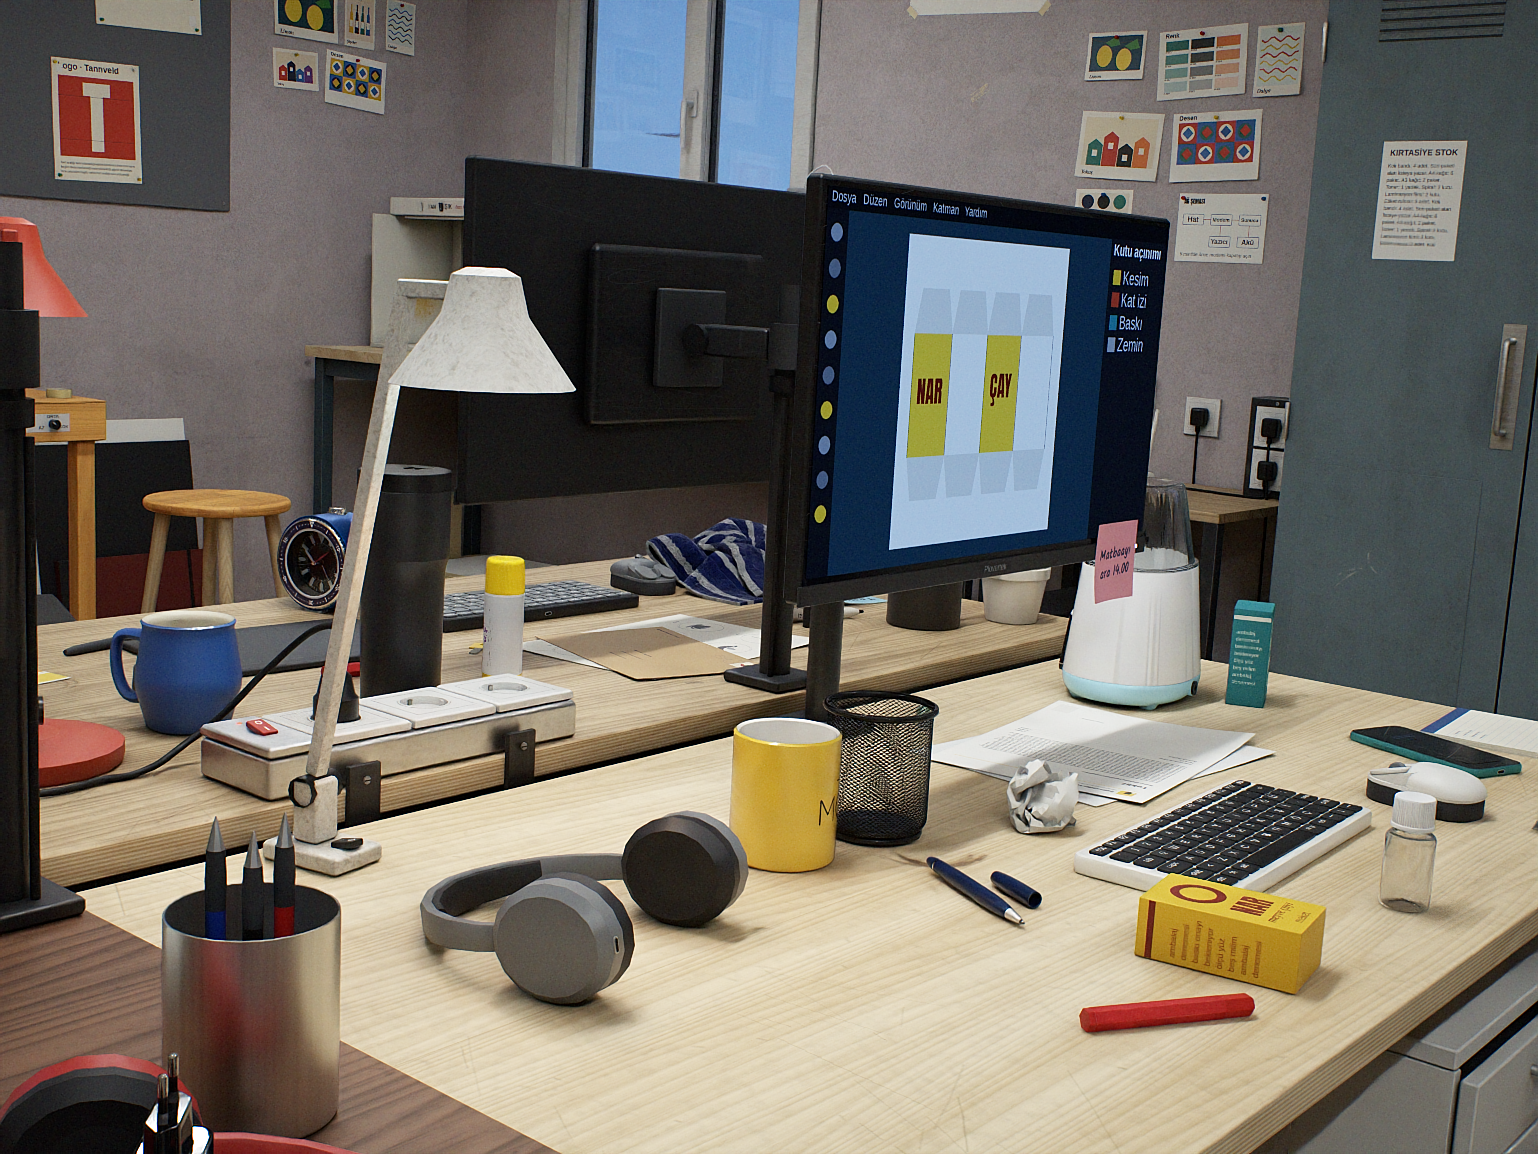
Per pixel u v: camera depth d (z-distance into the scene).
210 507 3.846
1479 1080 1.371
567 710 1.536
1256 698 1.897
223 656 1.488
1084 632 1.864
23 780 1.053
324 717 1.232
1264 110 3.804
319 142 5.085
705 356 1.846
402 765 1.404
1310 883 1.323
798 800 1.272
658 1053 0.973
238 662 1.510
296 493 5.198
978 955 1.142
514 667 1.675
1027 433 1.565
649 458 1.850
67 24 4.461
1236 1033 1.041
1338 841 1.415
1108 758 1.645
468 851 1.292
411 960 1.084
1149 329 1.705
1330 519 3.353
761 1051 0.982
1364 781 1.622
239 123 4.881
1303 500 3.385
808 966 1.109
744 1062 0.967
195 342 4.876
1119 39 4.009
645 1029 1.003
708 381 1.855
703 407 1.873
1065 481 1.627
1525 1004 1.492
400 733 1.404
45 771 1.321
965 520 1.510
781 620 1.774
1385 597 3.298
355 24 5.117
